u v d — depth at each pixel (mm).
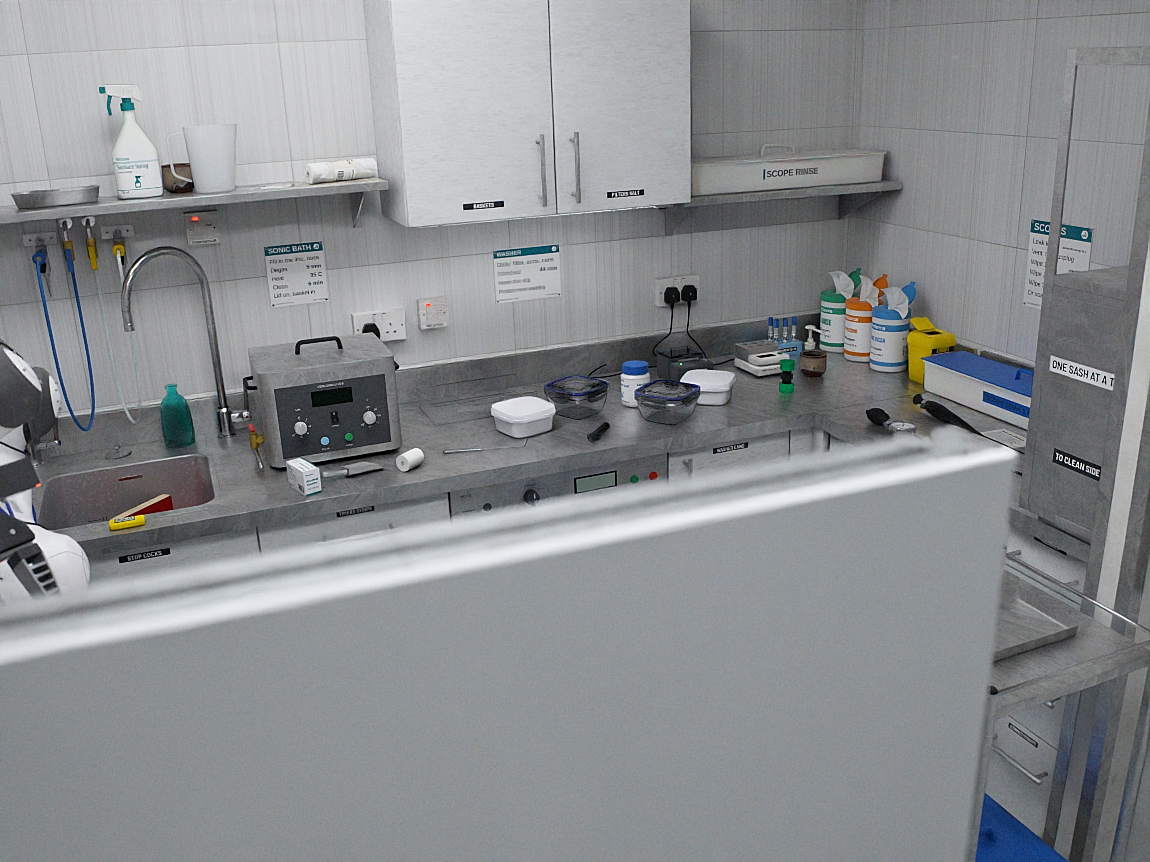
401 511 2485
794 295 3445
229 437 2783
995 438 2573
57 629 278
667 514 337
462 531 332
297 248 2787
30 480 1045
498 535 336
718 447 2781
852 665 379
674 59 2702
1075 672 1666
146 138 2460
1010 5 2680
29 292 2567
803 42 3181
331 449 2551
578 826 354
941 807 424
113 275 2632
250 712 296
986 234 2903
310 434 2519
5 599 1304
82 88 2477
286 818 310
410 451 2513
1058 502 2015
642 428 2741
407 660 310
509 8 2502
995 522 384
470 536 333
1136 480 1757
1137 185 2414
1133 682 1889
